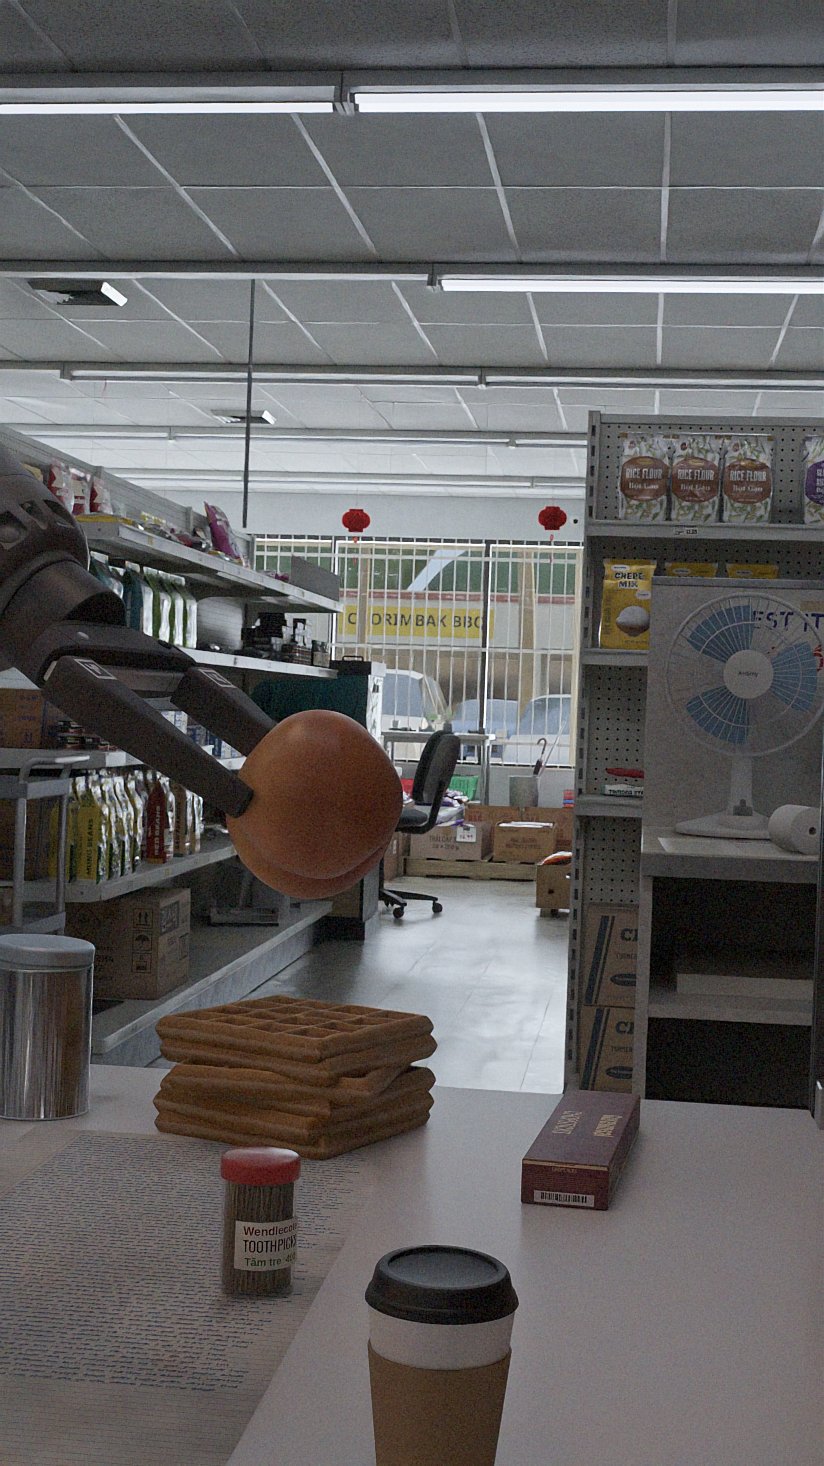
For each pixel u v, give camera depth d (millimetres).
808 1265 1192
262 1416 908
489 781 16900
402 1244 1206
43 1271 1122
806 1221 1297
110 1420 895
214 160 6659
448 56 5511
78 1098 1536
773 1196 1361
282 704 8657
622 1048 4389
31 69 5759
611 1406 937
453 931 9071
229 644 8217
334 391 11500
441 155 6500
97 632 888
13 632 893
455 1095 1675
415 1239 1218
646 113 5966
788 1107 3172
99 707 827
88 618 901
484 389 11239
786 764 3200
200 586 7371
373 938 8687
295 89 5701
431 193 6990
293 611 8563
